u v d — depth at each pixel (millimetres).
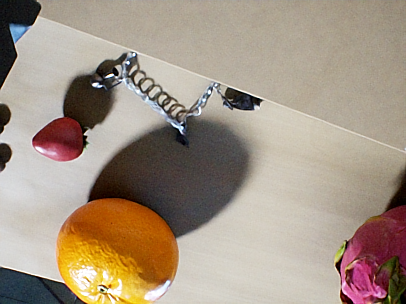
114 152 413
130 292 401
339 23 223
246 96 382
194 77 381
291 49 229
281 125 398
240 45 229
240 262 462
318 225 441
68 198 435
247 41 228
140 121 399
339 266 413
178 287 478
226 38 228
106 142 409
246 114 394
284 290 477
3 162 415
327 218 438
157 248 401
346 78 235
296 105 242
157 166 418
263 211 436
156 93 388
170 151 411
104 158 416
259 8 221
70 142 382
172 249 411
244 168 417
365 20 222
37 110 397
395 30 224
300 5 220
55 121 385
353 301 381
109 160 416
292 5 220
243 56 231
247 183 423
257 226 443
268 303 485
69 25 227
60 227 449
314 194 427
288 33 226
